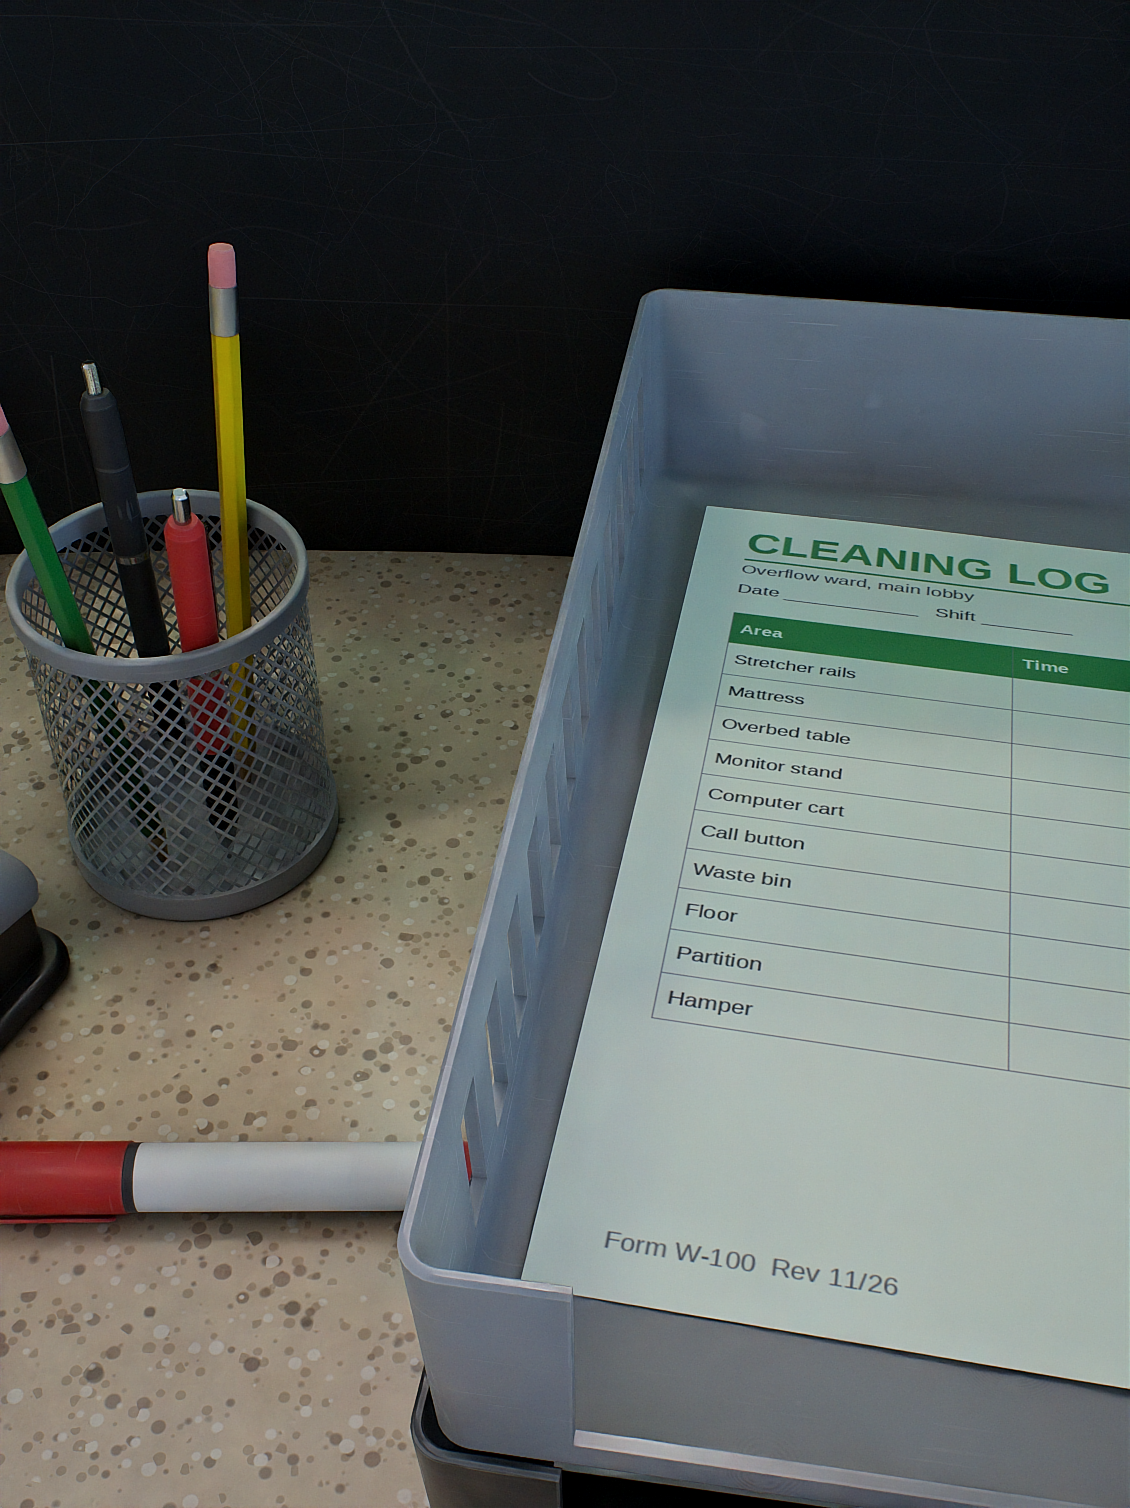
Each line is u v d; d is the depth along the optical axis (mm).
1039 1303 344
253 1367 411
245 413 619
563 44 529
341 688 597
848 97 530
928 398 542
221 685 465
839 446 557
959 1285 348
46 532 432
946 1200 363
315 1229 439
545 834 397
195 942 511
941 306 571
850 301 527
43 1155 433
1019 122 528
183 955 507
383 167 558
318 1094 470
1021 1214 360
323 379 609
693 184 554
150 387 612
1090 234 547
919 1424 327
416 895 524
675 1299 346
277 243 576
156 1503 387
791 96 532
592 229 567
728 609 512
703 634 503
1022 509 553
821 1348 339
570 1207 362
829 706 480
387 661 608
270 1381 408
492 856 536
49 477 636
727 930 419
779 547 534
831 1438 325
